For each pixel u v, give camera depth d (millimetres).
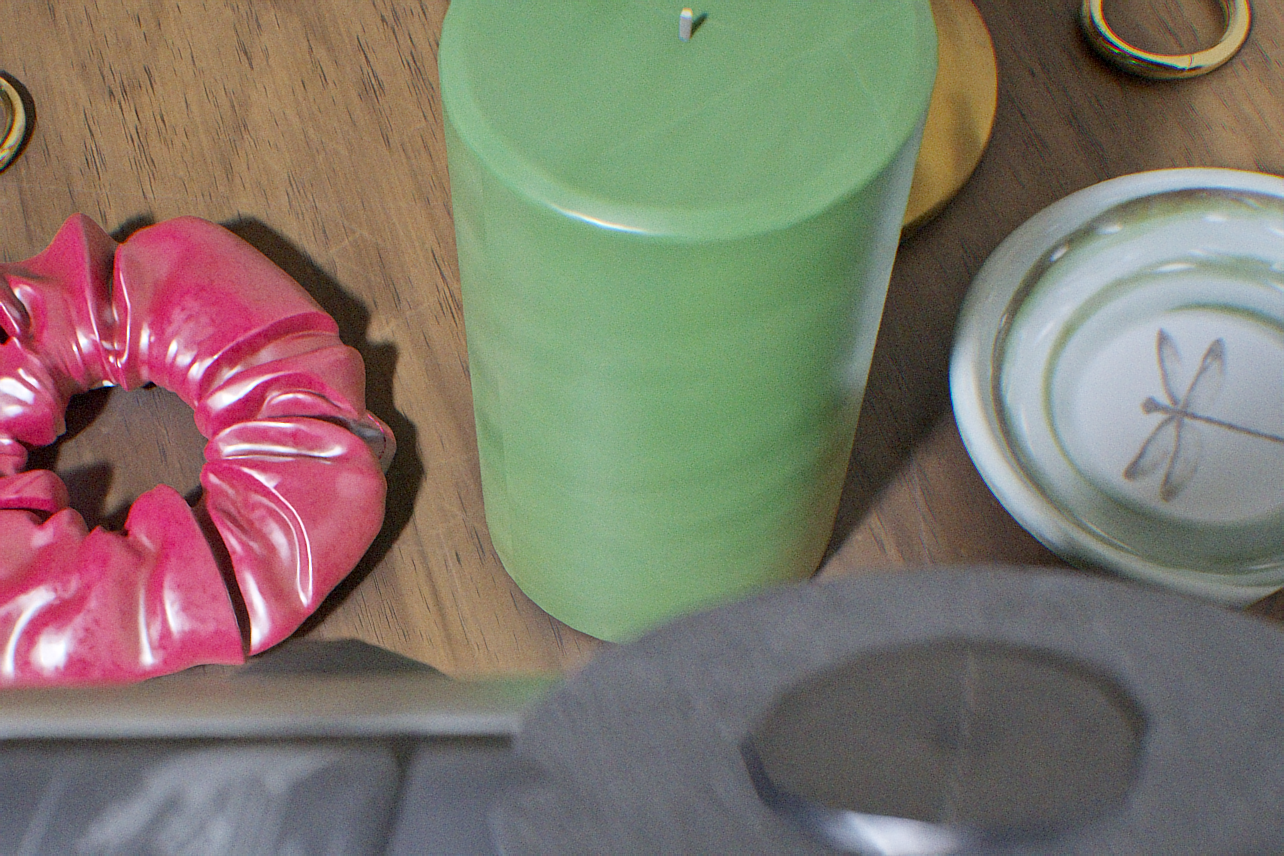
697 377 263
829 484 313
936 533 348
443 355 375
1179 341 351
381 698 56
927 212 372
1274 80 386
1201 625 50
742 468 287
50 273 373
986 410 334
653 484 289
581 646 344
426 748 50
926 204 371
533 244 248
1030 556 344
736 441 279
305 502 341
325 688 57
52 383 361
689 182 237
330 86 409
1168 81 389
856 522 350
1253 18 394
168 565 334
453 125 248
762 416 275
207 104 409
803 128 240
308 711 55
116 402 377
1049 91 390
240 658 338
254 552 339
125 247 364
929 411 359
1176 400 345
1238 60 389
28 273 377
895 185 246
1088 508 336
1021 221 377
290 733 52
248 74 412
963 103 377
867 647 52
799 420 281
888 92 240
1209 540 332
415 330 378
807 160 237
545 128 243
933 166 372
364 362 376
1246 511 335
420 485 362
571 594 331
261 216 395
